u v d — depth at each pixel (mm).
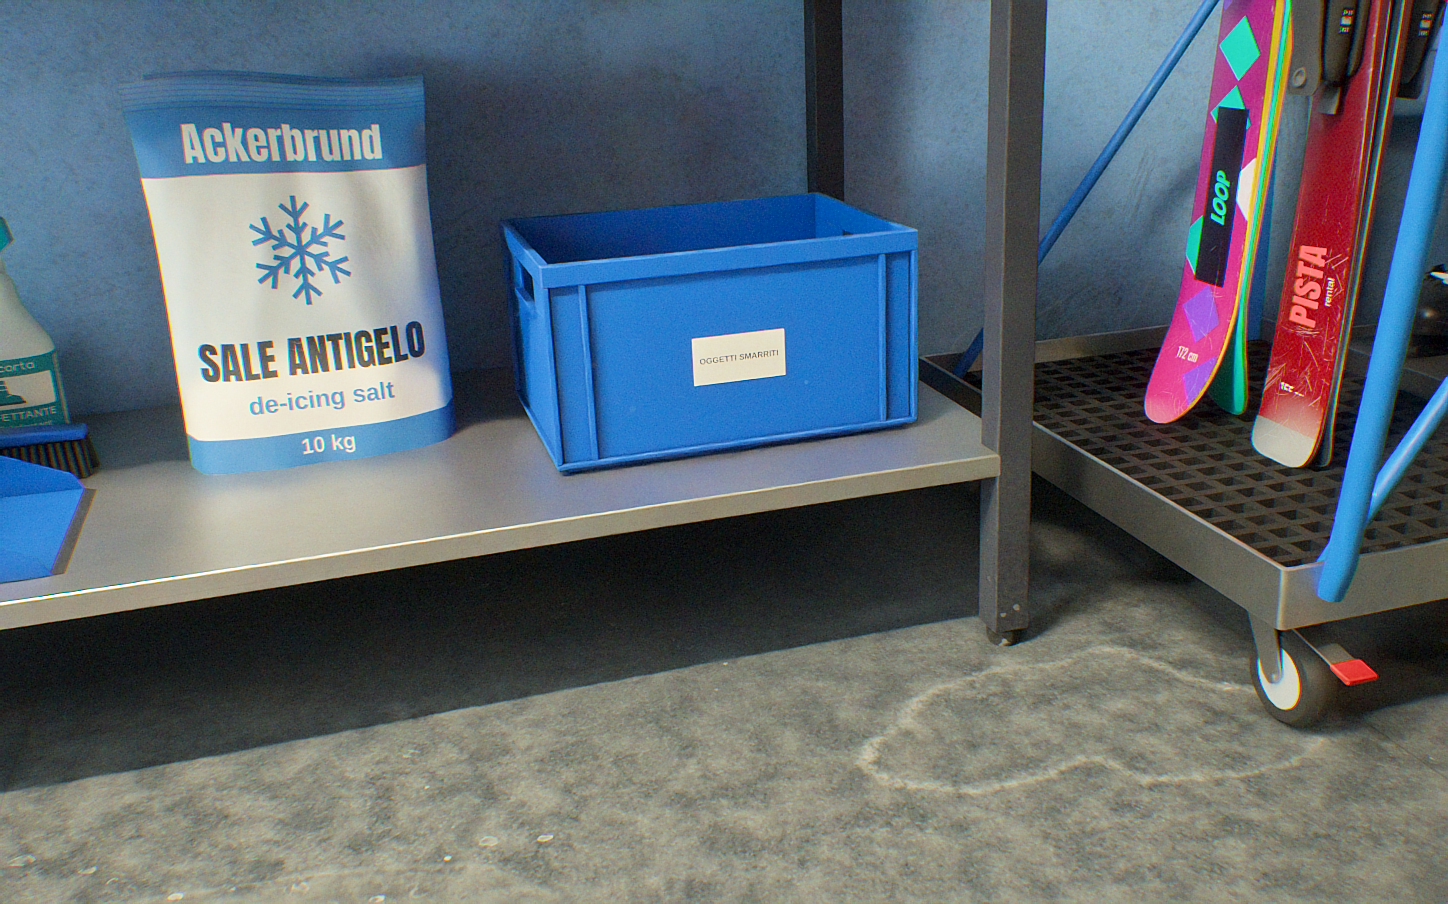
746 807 1238
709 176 1857
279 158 1427
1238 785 1244
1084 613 1575
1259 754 1290
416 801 1271
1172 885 1115
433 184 1756
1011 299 1377
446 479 1422
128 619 1664
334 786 1300
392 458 1492
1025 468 1440
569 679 1474
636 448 1431
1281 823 1188
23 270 1647
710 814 1230
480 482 1409
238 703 1458
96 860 1204
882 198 1940
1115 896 1105
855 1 1847
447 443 1532
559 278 1348
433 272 1517
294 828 1239
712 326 1416
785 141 1874
